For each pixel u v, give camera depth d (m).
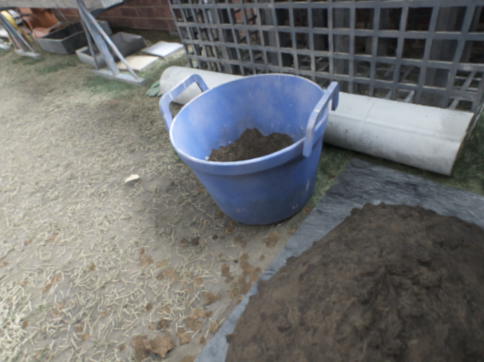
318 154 0.615
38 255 0.774
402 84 0.745
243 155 0.857
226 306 0.575
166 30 2.107
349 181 0.743
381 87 0.982
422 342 0.329
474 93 0.660
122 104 1.356
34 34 2.439
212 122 0.771
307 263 0.471
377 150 0.723
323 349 0.348
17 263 0.768
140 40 1.883
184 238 0.715
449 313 0.348
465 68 0.641
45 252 0.771
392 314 0.342
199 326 0.554
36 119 1.426
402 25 0.664
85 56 1.856
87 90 1.565
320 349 0.348
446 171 0.648
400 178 0.709
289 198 0.626
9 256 0.793
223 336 0.529
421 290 0.362
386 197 0.685
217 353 0.517
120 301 0.629
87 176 0.993
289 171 0.558
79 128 1.247
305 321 0.390
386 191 0.697
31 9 2.466
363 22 1.245
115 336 0.576
